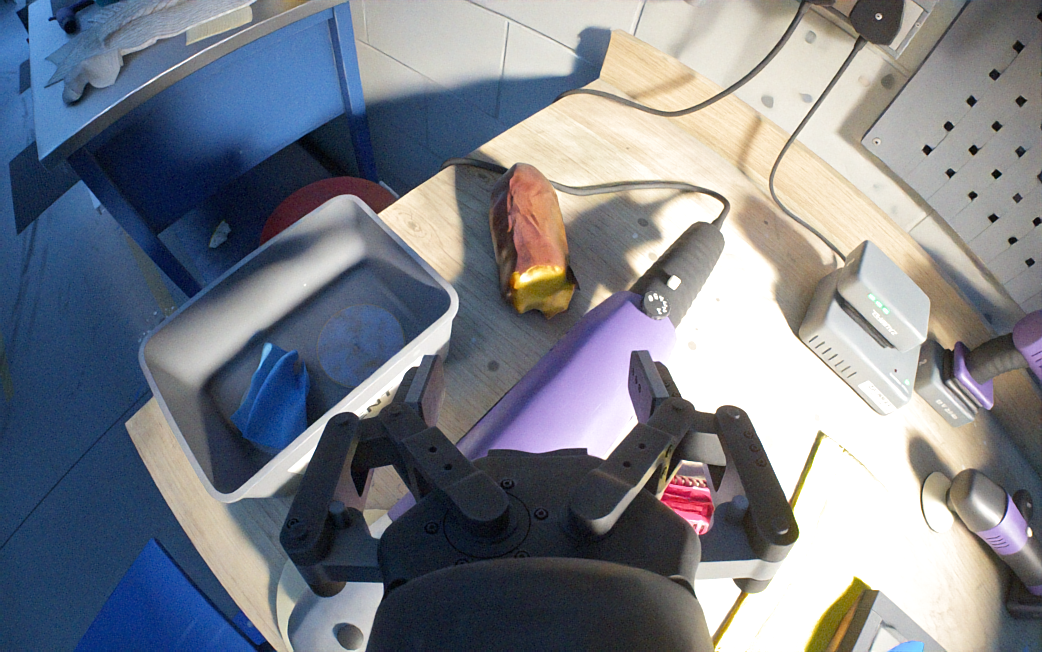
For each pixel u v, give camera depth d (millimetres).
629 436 121
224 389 304
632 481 105
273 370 278
